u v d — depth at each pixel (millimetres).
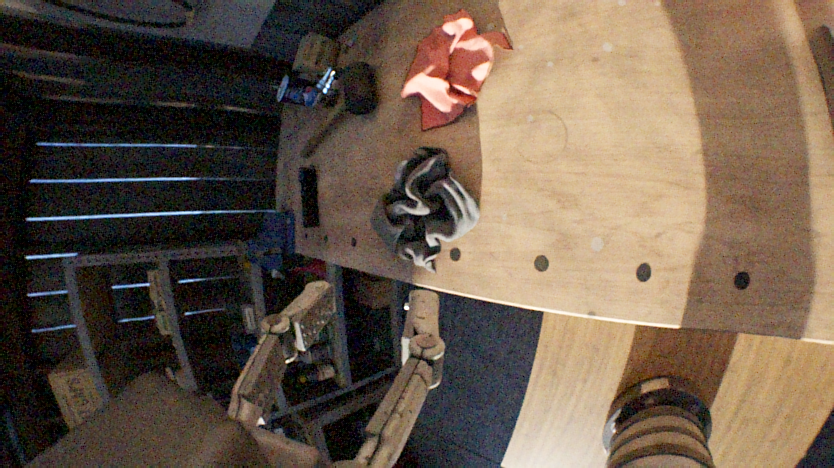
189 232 1085
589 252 236
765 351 136
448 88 328
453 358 1450
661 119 165
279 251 760
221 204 1228
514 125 285
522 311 1161
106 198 674
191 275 1095
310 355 1266
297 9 498
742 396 149
